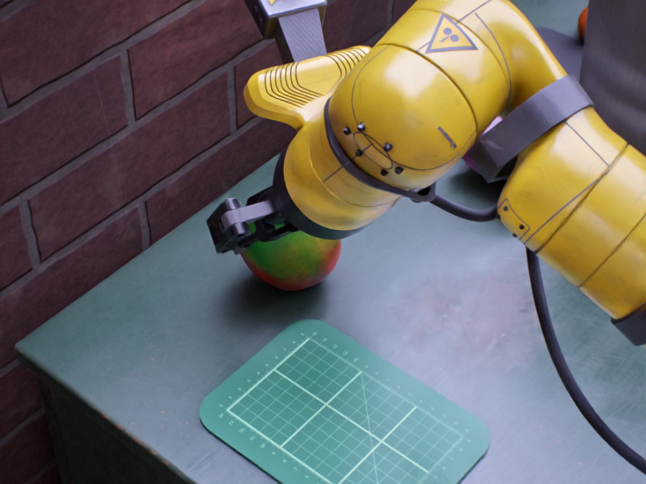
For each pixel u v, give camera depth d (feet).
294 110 2.413
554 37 3.851
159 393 2.801
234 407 2.758
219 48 3.181
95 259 3.192
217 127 3.343
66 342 2.919
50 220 2.975
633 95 2.994
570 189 1.810
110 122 2.977
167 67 3.050
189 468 2.646
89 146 2.958
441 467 2.634
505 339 2.920
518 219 1.869
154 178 3.227
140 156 3.135
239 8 3.167
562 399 2.784
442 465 2.637
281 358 2.865
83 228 3.091
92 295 3.034
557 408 2.765
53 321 2.969
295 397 2.778
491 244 3.165
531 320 2.966
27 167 2.821
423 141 1.830
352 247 3.158
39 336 2.933
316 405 2.761
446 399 2.772
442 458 2.651
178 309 2.998
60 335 2.935
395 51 1.856
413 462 2.644
